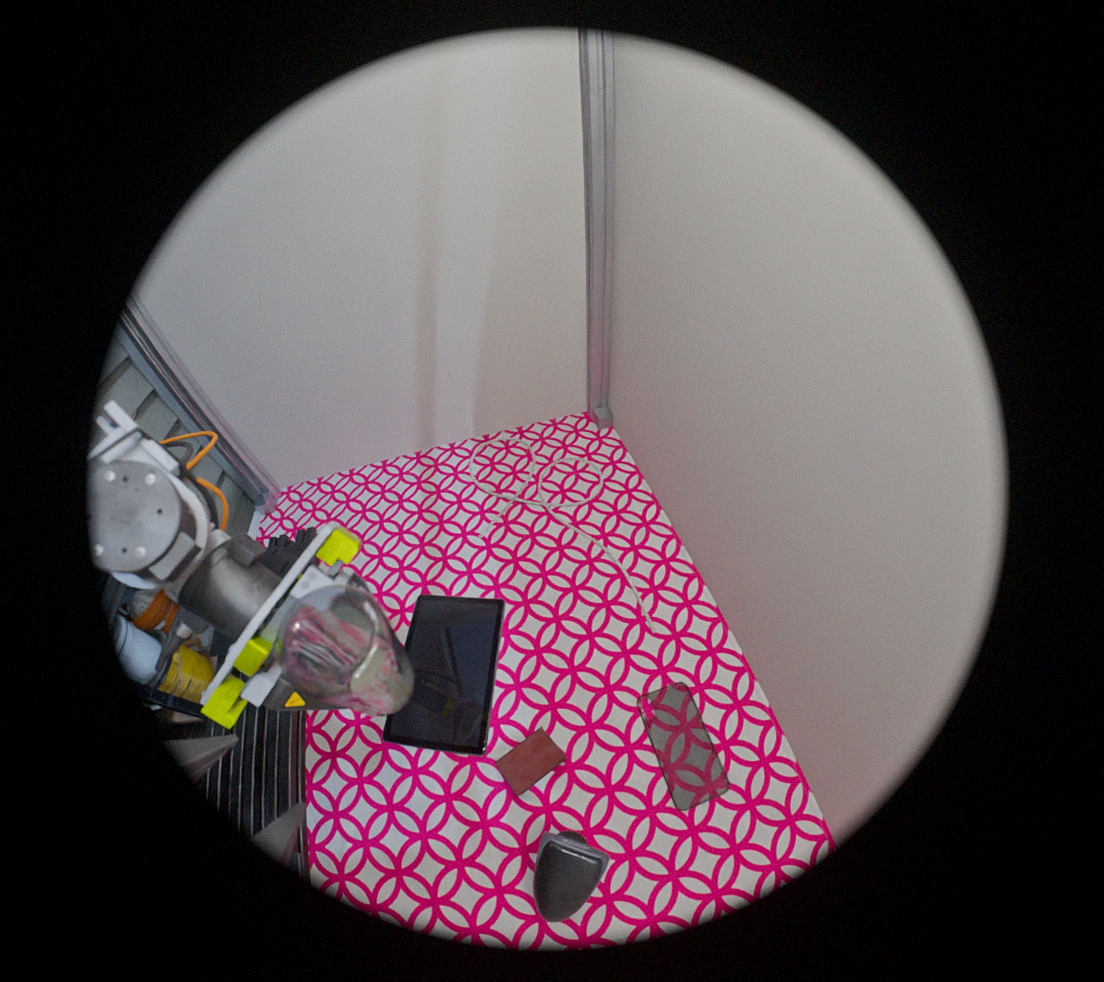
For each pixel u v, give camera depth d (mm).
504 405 838
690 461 551
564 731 468
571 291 678
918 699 225
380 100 378
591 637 554
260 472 756
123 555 125
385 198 480
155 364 492
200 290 473
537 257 614
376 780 431
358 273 550
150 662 832
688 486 577
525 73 395
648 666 517
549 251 611
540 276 642
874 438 243
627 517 697
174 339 508
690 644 532
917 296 177
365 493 791
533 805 409
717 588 556
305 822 384
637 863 353
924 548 215
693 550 612
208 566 191
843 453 277
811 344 280
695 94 284
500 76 392
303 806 157
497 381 786
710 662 511
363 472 836
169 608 1075
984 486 164
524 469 800
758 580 443
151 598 1025
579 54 384
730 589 517
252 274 491
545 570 637
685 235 399
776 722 442
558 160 501
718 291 378
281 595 218
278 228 458
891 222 174
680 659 519
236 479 1105
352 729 478
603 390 831
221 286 484
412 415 790
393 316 623
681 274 435
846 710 312
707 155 311
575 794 414
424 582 637
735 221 314
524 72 394
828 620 329
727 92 248
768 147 240
